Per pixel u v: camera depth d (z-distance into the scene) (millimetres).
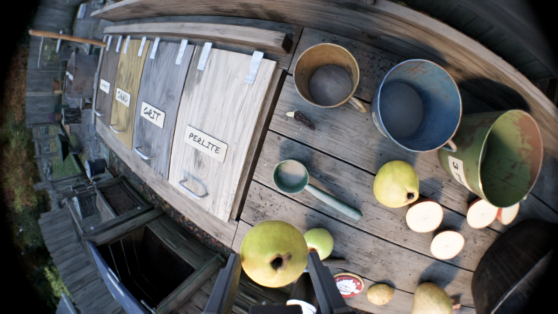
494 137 231
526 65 545
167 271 1602
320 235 361
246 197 469
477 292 236
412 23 182
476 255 286
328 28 317
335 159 381
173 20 469
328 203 366
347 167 374
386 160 346
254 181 452
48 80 3141
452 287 314
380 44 291
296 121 378
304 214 421
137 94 550
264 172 438
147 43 501
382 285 370
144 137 560
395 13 183
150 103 525
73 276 1251
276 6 290
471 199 286
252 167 463
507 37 518
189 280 1302
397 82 311
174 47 458
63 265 1256
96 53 1258
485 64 156
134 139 589
